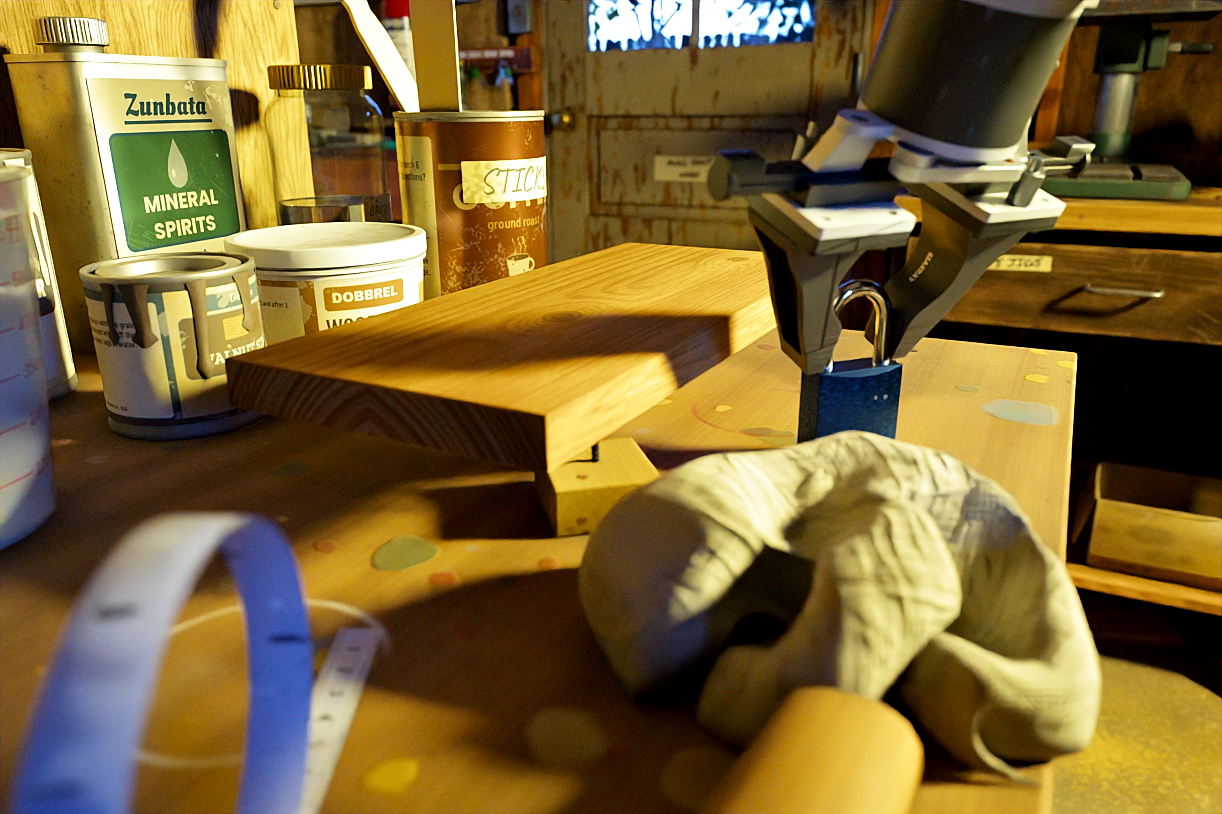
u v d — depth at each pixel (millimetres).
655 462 387
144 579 129
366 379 305
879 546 223
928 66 286
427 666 248
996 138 295
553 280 471
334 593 286
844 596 210
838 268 323
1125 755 1454
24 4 554
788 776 171
